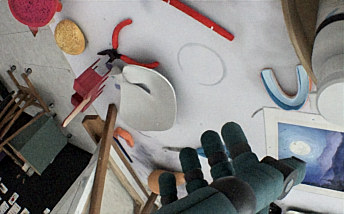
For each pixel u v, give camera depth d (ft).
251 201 0.288
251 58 0.995
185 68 1.235
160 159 2.139
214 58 1.098
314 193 1.366
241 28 0.925
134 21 1.190
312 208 1.488
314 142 1.101
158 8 1.063
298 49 0.654
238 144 0.490
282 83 0.992
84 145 12.213
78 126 10.650
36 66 8.784
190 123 1.535
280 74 0.969
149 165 2.373
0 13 7.588
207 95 1.286
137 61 1.390
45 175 12.181
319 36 0.432
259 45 0.933
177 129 1.660
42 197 11.089
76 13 1.372
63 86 8.571
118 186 2.054
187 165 0.564
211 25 0.953
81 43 1.460
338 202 1.299
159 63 1.308
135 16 1.164
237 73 1.087
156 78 1.370
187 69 1.233
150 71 1.299
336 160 1.092
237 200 0.282
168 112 1.427
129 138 2.094
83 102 1.524
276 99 1.018
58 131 11.406
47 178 11.985
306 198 1.445
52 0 1.155
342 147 1.019
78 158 12.530
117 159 1.961
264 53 0.945
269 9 0.811
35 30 1.289
